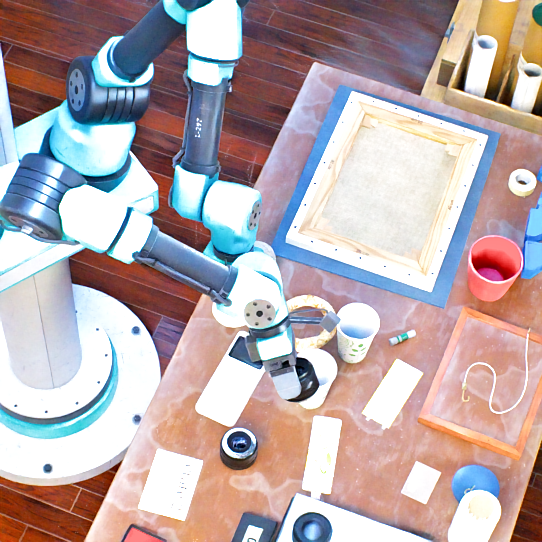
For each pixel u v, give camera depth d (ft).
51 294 9.604
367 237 9.080
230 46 7.244
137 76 8.276
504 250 8.828
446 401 8.431
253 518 7.956
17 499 10.664
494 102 10.015
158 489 8.084
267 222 9.127
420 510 8.093
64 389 10.676
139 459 8.185
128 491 8.072
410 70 13.170
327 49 13.256
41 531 10.533
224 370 8.469
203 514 8.018
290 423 8.358
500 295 8.813
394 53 13.272
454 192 9.235
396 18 13.519
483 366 8.573
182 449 8.233
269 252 8.723
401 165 9.389
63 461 10.688
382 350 8.656
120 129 8.734
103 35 13.225
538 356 8.628
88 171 8.757
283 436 8.310
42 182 6.812
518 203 9.307
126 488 8.081
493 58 9.834
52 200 6.816
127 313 11.421
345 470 8.210
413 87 13.055
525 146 9.571
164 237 6.976
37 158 6.855
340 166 9.303
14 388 10.658
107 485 10.768
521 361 8.603
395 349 8.664
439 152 9.476
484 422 8.366
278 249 9.003
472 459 8.283
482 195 9.327
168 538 7.928
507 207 9.285
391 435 8.346
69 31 13.236
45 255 8.755
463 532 7.684
